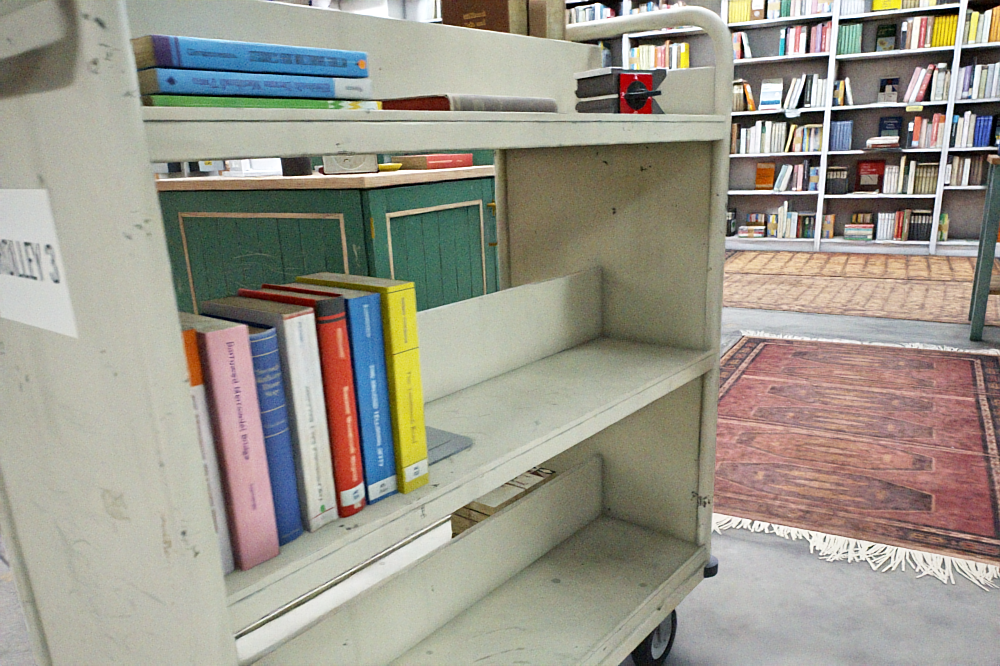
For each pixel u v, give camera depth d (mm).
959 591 1511
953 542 1684
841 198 6016
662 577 1205
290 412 640
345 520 691
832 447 2221
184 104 519
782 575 1590
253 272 2130
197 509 529
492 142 707
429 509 723
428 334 982
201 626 555
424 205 2069
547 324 1183
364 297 670
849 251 5869
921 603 1477
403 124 621
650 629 1155
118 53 441
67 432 650
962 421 2380
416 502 707
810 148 5826
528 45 1041
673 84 1120
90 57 440
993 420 2378
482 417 941
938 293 4266
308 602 1176
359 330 672
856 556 1650
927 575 1569
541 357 1185
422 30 891
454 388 1038
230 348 569
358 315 668
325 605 1167
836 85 5619
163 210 2242
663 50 6108
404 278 2037
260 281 2126
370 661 998
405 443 726
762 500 1913
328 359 649
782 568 1616
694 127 1011
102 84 443
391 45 859
